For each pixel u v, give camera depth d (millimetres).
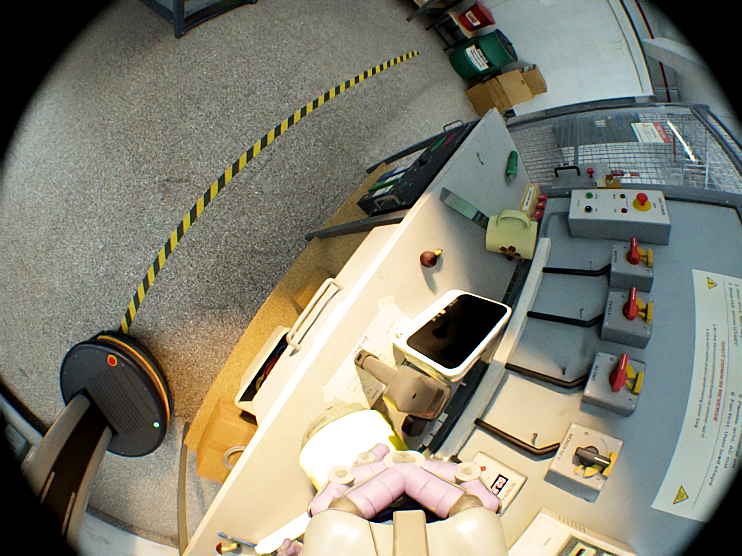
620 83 844
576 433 311
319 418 385
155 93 527
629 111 662
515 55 1229
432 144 764
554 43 998
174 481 796
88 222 490
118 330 656
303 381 370
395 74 1280
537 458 377
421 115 1469
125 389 526
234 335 1026
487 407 547
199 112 713
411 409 288
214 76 685
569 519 230
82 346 402
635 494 159
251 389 890
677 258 305
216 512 275
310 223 1174
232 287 996
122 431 494
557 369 474
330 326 400
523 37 1145
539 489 325
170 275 808
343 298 457
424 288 495
